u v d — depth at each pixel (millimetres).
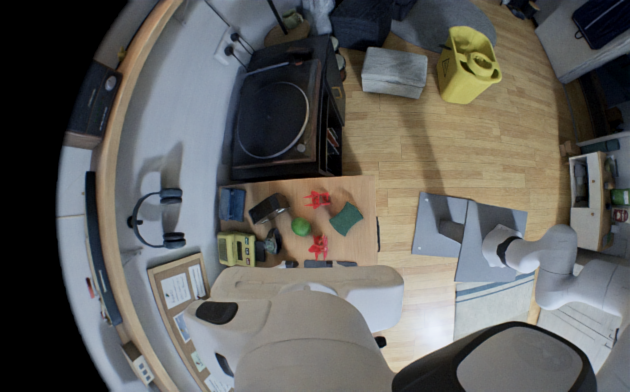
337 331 77
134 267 171
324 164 788
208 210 499
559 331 1117
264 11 548
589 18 496
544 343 56
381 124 1296
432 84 1309
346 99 1269
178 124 319
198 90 365
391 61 1023
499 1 1316
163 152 281
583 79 1449
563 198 1449
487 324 1429
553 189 1432
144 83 141
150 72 145
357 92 1272
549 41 1231
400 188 1325
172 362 184
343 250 578
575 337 906
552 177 1426
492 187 1377
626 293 147
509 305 1438
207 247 480
